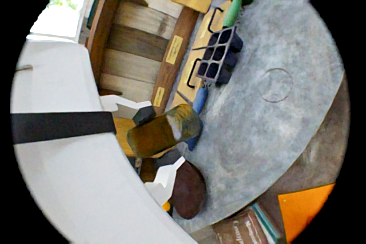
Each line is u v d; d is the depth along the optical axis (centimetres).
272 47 13.5
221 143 22.6
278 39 12.3
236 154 18.4
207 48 25.1
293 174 47.4
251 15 17.1
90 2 27.8
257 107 16.2
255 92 16.9
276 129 12.5
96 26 26.2
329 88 6.1
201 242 60.2
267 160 12.7
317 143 38.0
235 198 15.5
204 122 29.7
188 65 43.0
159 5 40.3
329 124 32.6
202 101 27.0
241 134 18.4
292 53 10.4
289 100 11.1
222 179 19.8
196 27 45.3
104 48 41.4
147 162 69.9
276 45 12.8
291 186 45.5
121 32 41.8
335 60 5.1
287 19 10.0
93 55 33.1
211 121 27.1
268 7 12.8
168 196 5.9
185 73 44.4
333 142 28.7
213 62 22.1
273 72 13.7
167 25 47.3
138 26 43.1
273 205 51.1
